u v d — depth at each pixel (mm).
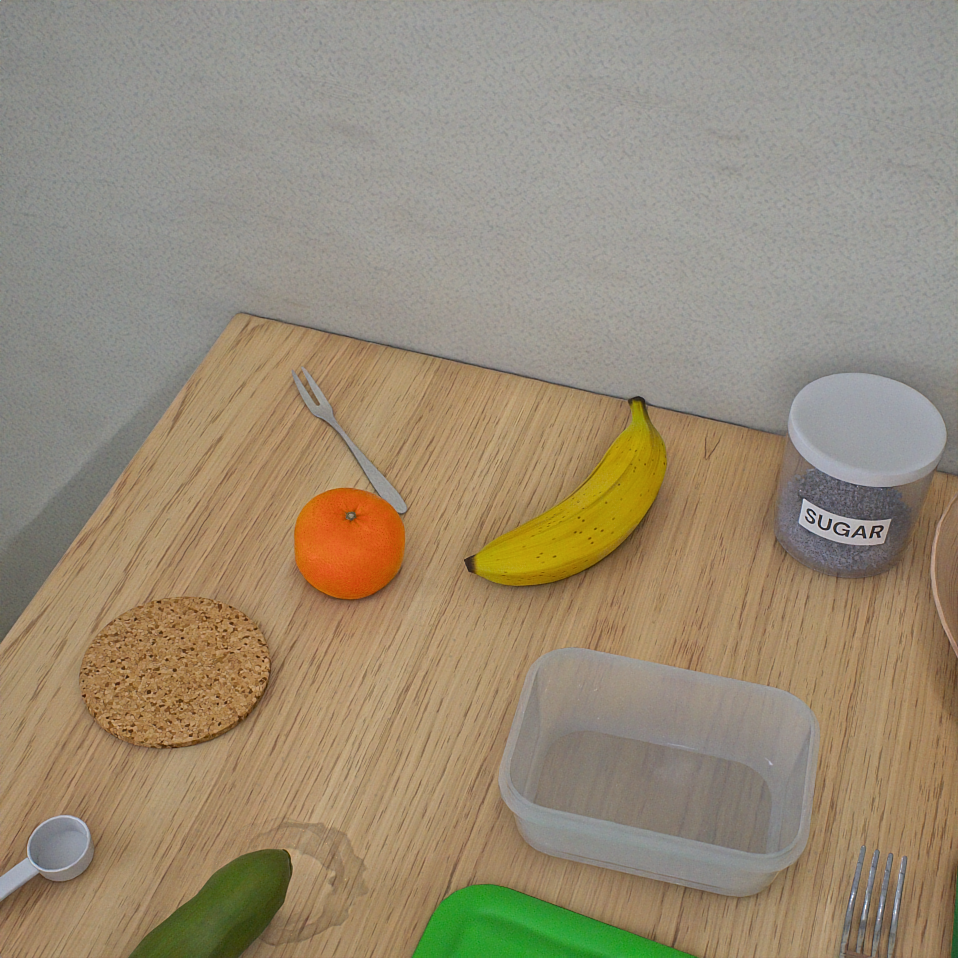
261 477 947
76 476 1243
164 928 692
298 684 835
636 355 986
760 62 829
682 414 998
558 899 747
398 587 886
